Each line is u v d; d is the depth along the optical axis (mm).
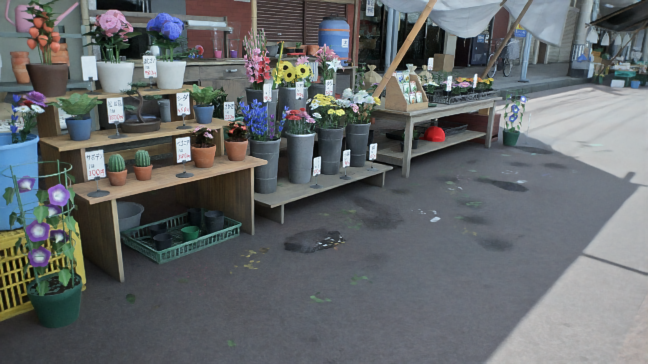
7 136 1905
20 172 1761
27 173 1790
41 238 1577
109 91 2397
